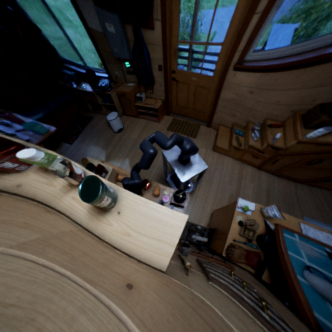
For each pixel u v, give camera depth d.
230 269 0.695
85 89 2.381
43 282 0.180
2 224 0.278
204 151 2.446
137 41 1.533
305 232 1.011
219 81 1.690
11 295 0.168
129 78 2.237
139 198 0.428
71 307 0.163
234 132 2.161
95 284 0.192
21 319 0.153
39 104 2.688
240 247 0.938
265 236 0.918
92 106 3.007
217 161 2.345
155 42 1.556
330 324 0.638
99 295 0.182
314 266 0.704
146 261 0.335
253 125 2.030
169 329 0.189
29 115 2.496
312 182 2.042
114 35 1.619
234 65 1.419
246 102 1.787
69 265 0.208
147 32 1.518
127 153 2.477
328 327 0.635
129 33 1.609
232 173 2.229
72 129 2.916
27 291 0.171
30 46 2.113
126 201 0.424
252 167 2.266
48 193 0.438
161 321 0.191
